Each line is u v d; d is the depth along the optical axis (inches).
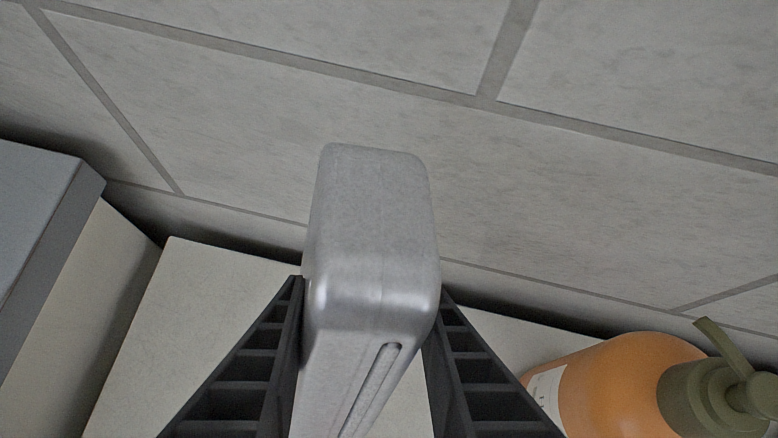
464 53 7.11
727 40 5.94
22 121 13.06
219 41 8.13
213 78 9.16
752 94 6.61
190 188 14.84
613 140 8.16
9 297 10.96
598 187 9.59
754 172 8.10
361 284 4.38
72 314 14.91
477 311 16.98
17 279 11.06
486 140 8.99
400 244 4.64
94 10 8.14
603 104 7.43
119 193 16.87
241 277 16.90
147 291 16.52
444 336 4.68
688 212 9.69
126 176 15.15
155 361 15.69
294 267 17.16
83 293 15.20
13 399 13.27
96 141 13.17
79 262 14.65
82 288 15.09
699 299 13.73
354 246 4.49
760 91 6.54
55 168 12.07
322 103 9.10
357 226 4.66
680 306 14.57
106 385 15.33
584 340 16.84
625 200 9.81
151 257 18.89
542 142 8.66
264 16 7.35
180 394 15.37
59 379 15.04
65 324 14.69
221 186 14.11
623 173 8.97
